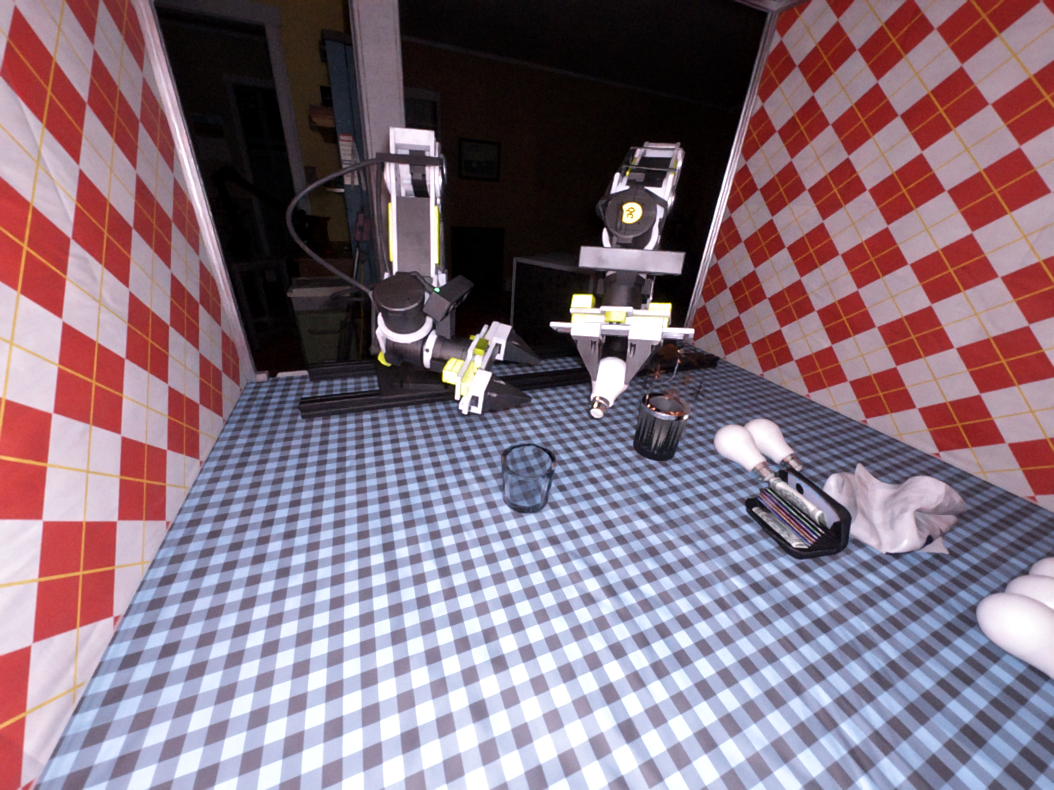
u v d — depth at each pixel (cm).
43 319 30.3
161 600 36.4
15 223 28.8
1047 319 55.0
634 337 51.1
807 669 34.5
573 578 41.6
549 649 34.8
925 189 65.4
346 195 177.0
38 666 26.1
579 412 75.2
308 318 188.8
